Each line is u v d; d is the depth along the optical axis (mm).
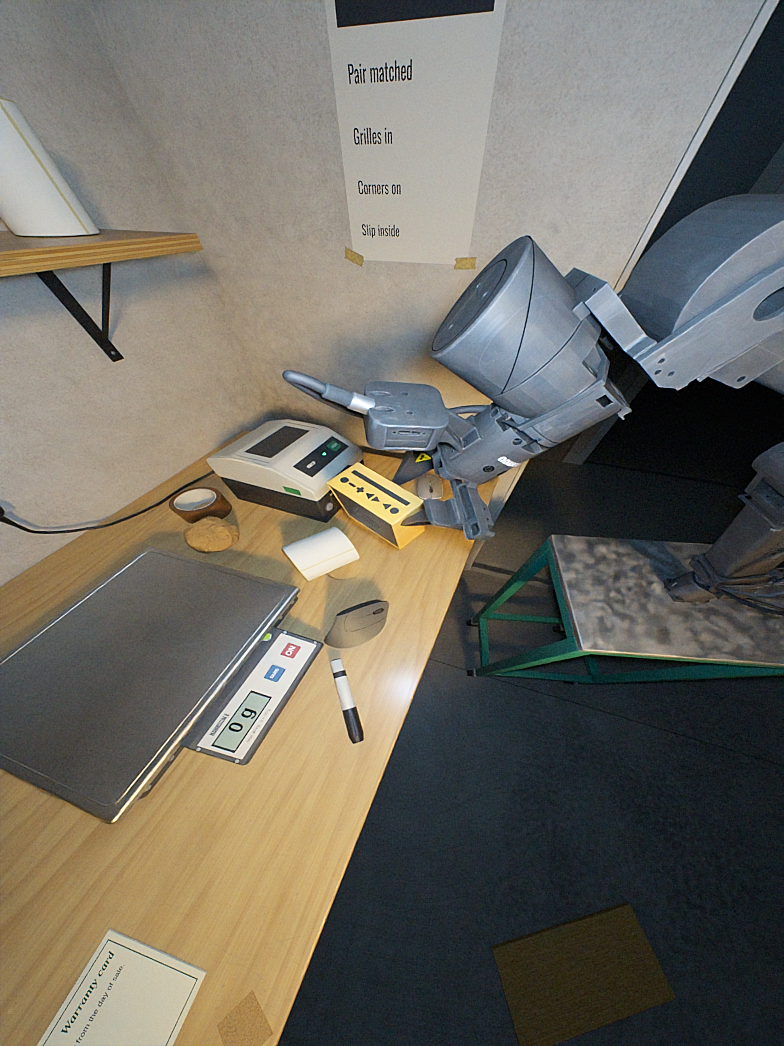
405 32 346
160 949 277
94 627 424
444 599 519
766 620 501
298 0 348
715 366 138
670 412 2730
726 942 792
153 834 327
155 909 293
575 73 339
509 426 198
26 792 348
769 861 890
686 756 1055
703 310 122
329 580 542
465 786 996
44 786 311
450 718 1124
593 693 1185
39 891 299
